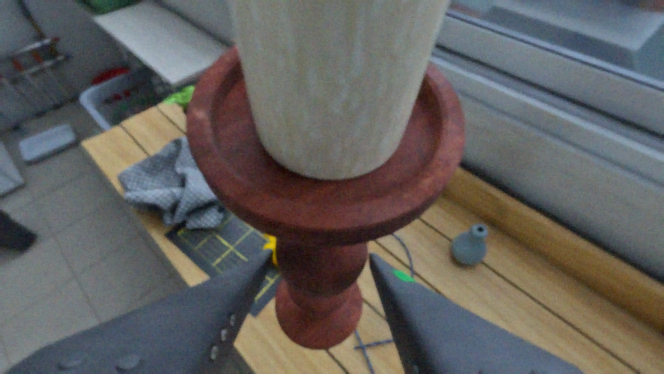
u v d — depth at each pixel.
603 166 0.419
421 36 0.050
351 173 0.075
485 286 0.511
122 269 1.421
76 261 1.452
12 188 1.699
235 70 0.091
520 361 0.072
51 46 1.928
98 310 1.315
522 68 0.468
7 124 2.009
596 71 0.407
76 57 2.069
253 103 0.069
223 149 0.081
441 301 0.105
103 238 1.521
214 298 0.099
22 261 1.460
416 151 0.084
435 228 0.579
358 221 0.066
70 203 1.653
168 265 1.426
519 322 0.477
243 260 0.549
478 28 0.480
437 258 0.542
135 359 0.065
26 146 1.901
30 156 1.864
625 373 0.433
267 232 0.072
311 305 0.204
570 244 0.482
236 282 0.114
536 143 0.465
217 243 0.570
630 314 0.479
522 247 0.550
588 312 0.482
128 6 1.180
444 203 0.610
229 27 0.914
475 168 0.574
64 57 1.992
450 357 0.073
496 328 0.088
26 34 1.848
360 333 0.474
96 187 1.712
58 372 0.061
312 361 0.454
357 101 0.056
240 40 0.056
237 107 0.088
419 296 0.109
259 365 0.453
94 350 0.068
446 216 0.592
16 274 1.423
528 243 0.540
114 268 1.425
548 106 0.447
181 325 0.081
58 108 2.138
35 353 0.067
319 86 0.053
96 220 1.584
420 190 0.071
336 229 0.066
